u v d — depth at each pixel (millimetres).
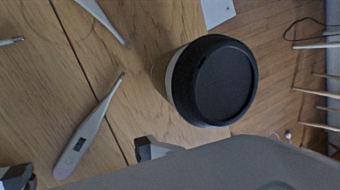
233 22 1100
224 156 83
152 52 195
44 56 158
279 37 1276
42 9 151
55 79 165
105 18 164
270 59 1284
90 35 169
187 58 103
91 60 173
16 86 154
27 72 155
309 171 67
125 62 186
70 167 175
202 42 105
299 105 1522
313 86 1547
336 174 61
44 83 162
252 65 115
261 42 1219
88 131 175
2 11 142
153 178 70
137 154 126
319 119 1684
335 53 1468
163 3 189
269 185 66
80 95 175
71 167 176
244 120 1301
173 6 194
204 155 84
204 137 246
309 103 1572
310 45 1225
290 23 1291
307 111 1584
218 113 113
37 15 150
